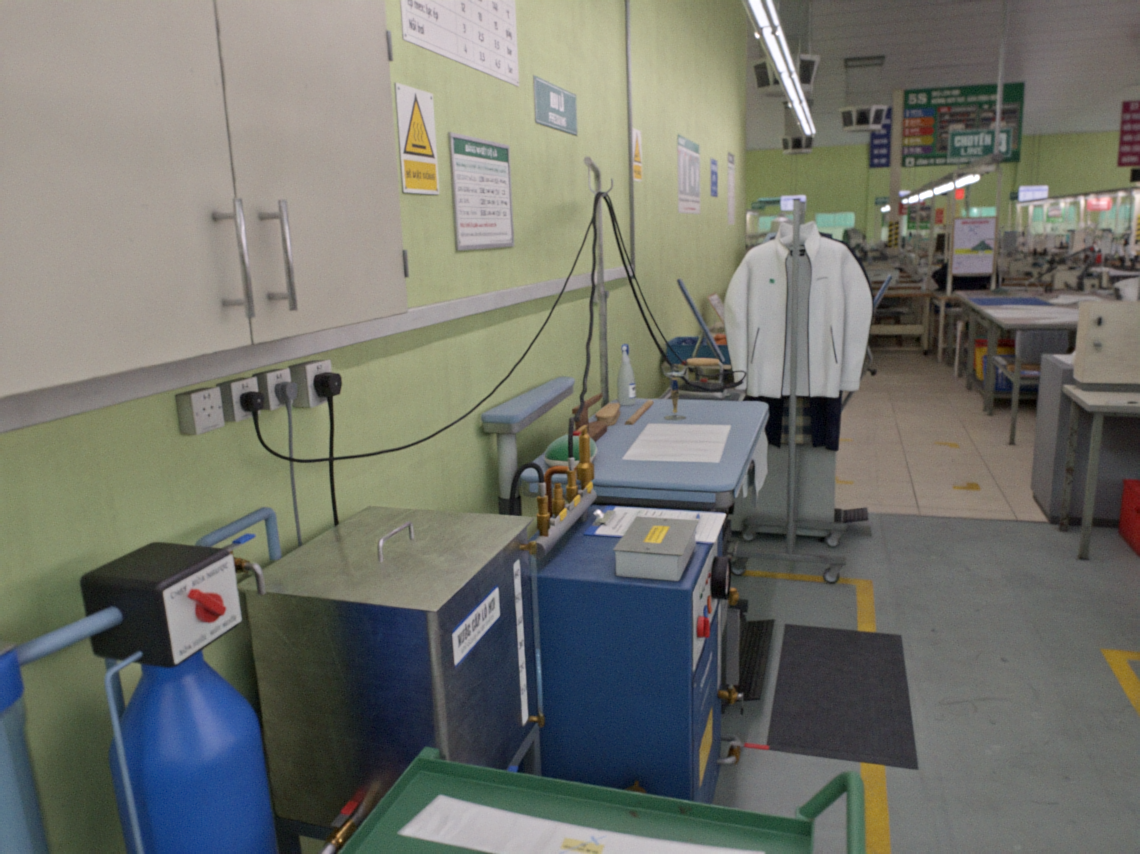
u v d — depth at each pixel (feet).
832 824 7.534
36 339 2.763
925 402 24.938
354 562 5.085
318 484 5.944
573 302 11.434
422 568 4.955
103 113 2.981
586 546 6.701
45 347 2.797
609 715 6.263
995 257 30.697
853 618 11.492
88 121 2.922
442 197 7.620
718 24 23.148
